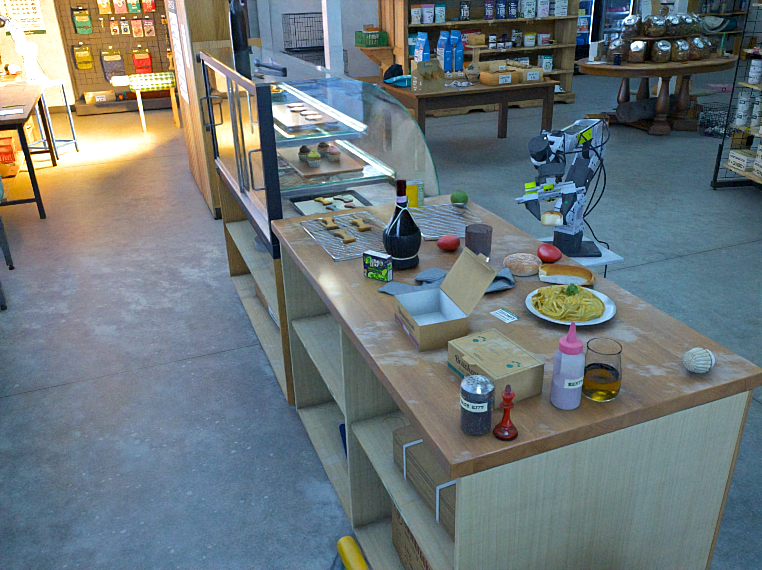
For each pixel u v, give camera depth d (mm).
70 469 2539
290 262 2416
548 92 6460
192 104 5137
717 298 3706
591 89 10335
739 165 5233
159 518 2295
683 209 5087
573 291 1634
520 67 6510
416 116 6085
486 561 1302
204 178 5287
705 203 5202
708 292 3777
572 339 1250
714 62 7078
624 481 1367
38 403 2947
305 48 10068
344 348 1817
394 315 1677
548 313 1611
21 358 3308
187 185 6046
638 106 7413
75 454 2620
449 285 1626
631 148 6862
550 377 1402
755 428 2656
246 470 2508
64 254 4573
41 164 6903
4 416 2864
